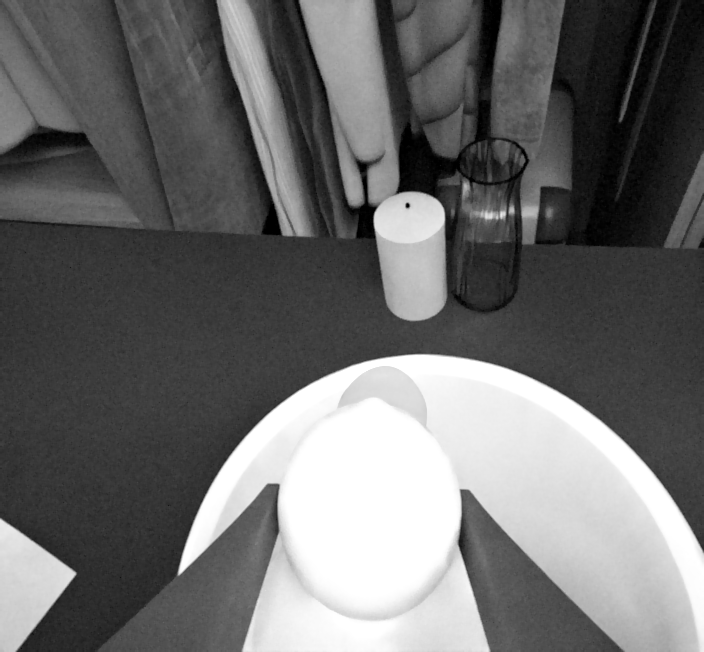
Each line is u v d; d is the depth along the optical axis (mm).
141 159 1009
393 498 131
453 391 435
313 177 999
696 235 830
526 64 745
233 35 820
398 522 130
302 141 944
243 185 1138
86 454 724
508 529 557
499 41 731
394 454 135
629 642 415
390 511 130
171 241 909
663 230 863
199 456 699
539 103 779
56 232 954
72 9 847
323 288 814
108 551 655
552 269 777
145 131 1016
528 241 1033
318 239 868
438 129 850
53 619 626
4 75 930
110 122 930
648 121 1033
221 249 885
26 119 977
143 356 793
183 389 755
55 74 833
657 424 647
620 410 660
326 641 148
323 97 941
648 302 730
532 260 790
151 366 782
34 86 987
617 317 725
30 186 1180
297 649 149
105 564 648
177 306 834
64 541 669
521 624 103
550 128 1097
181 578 115
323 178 984
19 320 860
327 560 132
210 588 111
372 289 801
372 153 893
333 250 852
